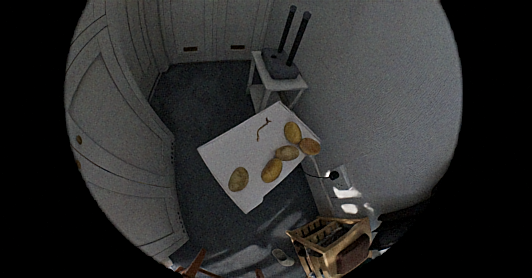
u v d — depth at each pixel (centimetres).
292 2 78.3
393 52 24.7
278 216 53.1
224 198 56.8
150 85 92.7
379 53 30.6
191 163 66.8
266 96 70.5
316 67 67.2
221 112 100.1
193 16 95.2
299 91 76.0
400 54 22.0
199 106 98.9
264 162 44.2
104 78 14.9
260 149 47.6
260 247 33.7
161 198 31.5
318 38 61.8
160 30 89.4
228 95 113.7
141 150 32.6
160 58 102.8
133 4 38.7
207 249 24.4
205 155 41.0
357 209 30.4
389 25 22.9
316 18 59.7
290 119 60.4
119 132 21.1
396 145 23.7
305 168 77.0
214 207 50.7
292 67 70.6
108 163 10.1
